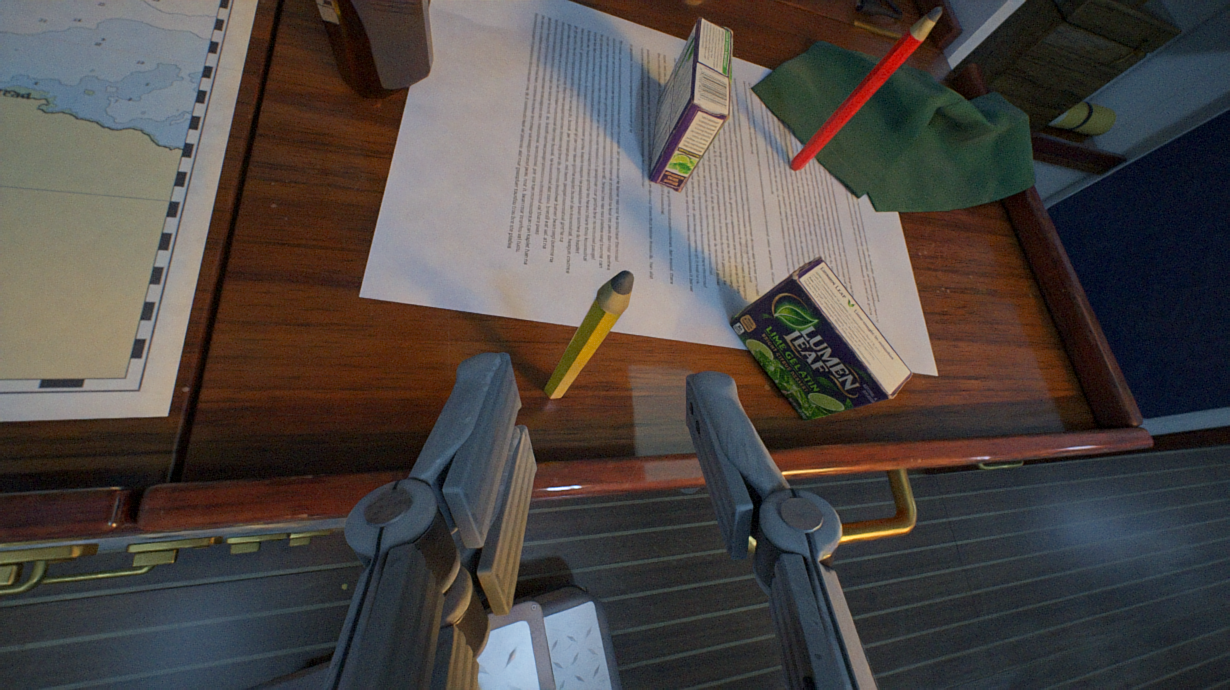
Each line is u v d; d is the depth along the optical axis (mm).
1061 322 432
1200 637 1484
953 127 449
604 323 160
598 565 991
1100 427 405
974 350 390
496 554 100
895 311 375
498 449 105
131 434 199
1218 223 798
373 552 72
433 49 319
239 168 252
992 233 459
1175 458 1769
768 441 297
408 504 78
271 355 225
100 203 225
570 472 226
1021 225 465
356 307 246
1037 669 1249
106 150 233
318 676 351
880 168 426
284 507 186
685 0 431
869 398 256
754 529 102
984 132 435
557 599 734
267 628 791
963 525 1338
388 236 263
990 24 520
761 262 347
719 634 1021
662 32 405
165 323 216
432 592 77
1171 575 1540
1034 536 1409
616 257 308
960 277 419
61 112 233
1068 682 1266
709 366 302
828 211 391
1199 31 858
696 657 990
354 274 251
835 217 392
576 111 341
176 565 782
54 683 695
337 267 250
